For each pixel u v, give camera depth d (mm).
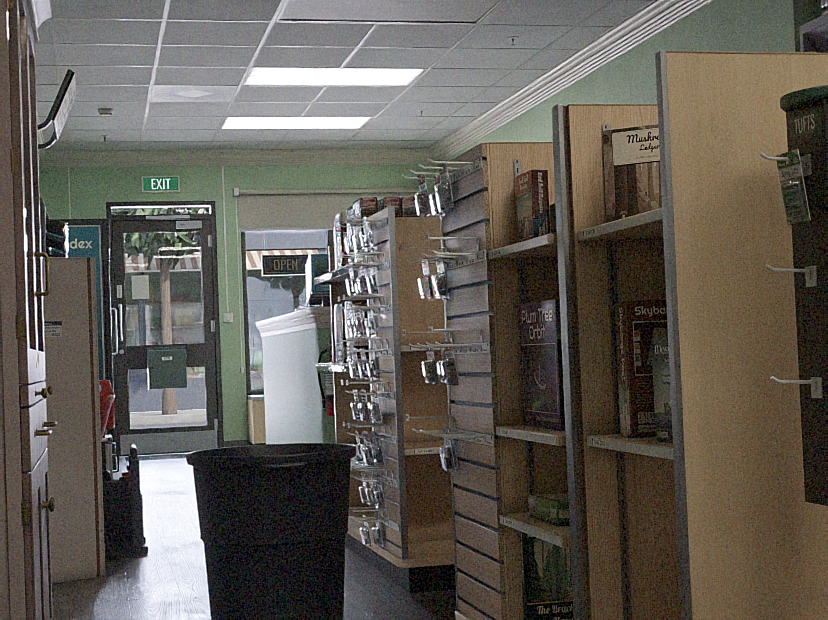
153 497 8465
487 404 3431
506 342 3357
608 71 8631
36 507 3152
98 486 5391
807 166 2203
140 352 12313
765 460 2406
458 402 3708
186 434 12372
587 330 2872
